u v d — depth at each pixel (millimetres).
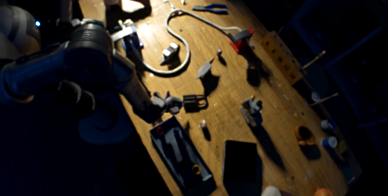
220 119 690
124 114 1252
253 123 659
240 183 624
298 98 765
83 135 1168
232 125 689
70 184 1265
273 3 2175
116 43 737
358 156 1657
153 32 776
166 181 596
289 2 1943
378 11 1105
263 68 789
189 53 755
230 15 863
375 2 1143
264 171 647
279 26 2055
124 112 1257
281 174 651
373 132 1681
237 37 712
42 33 1645
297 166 668
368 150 1696
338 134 736
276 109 734
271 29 2020
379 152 1613
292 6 1927
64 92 664
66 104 721
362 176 1589
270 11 2117
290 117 731
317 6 1917
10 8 350
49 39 1634
